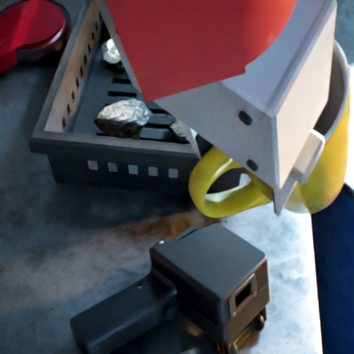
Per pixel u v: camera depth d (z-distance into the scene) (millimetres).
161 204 762
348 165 437
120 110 816
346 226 1063
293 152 290
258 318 638
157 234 733
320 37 241
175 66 211
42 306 670
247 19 202
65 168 768
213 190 760
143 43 197
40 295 679
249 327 638
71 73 831
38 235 731
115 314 625
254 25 207
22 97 889
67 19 1013
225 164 408
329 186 426
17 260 708
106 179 771
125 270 700
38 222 744
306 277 695
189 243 651
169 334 649
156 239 728
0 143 829
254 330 652
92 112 862
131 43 196
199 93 266
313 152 309
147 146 720
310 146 310
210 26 196
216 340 613
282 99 234
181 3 186
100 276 695
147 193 773
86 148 724
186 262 630
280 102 233
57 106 781
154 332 650
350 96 388
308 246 722
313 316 663
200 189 413
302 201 432
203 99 269
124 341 624
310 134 312
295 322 658
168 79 217
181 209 757
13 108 874
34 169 799
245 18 201
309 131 302
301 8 242
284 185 347
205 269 618
